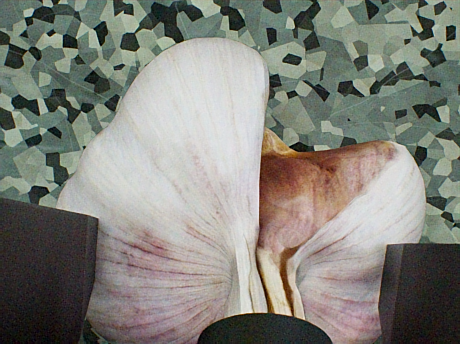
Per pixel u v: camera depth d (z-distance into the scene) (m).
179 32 0.200
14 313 0.134
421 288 0.153
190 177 0.168
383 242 0.177
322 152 0.198
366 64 0.200
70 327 0.160
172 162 0.169
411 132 0.204
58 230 0.148
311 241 0.171
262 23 0.198
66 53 0.203
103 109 0.207
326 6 0.196
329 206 0.181
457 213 0.209
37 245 0.140
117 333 0.182
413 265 0.157
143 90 0.175
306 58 0.200
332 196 0.181
